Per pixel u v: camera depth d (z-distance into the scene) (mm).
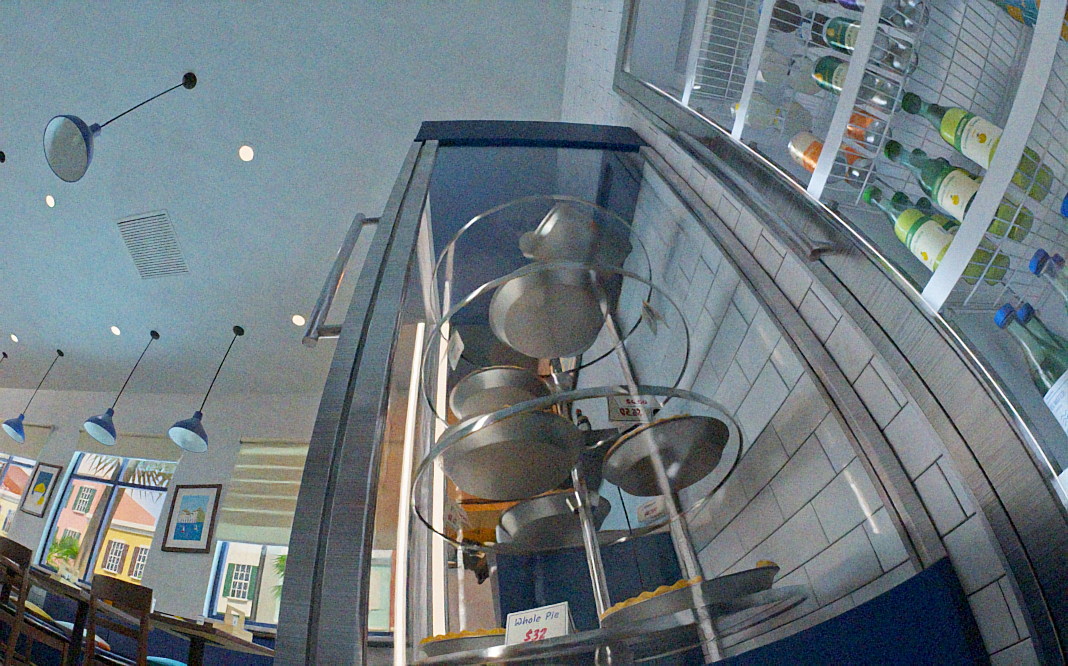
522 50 2083
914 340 374
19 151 1504
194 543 2470
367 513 338
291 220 2558
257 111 2026
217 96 1892
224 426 3306
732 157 720
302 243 2690
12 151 1468
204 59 1717
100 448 2809
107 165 1911
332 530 319
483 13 1912
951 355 324
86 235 2177
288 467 3111
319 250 2752
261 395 3619
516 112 2331
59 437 2755
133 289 2610
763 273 672
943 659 226
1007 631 203
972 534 284
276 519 2765
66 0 1040
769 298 624
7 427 2014
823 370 509
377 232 677
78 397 3168
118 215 2175
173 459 2939
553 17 1971
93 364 3026
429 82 2134
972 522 287
